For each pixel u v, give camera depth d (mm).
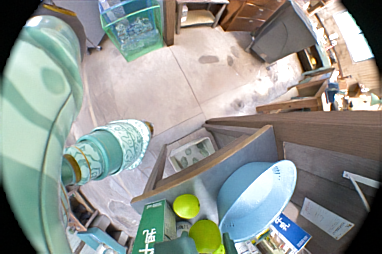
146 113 980
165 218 178
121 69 879
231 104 1137
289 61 1337
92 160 287
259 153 288
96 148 334
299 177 230
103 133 414
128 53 867
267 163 219
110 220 952
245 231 224
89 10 317
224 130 577
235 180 228
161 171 468
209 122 966
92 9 335
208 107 1090
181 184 249
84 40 52
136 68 913
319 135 139
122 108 927
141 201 233
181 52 982
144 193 261
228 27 947
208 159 355
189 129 1073
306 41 440
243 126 478
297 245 105
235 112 1155
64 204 97
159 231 140
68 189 799
